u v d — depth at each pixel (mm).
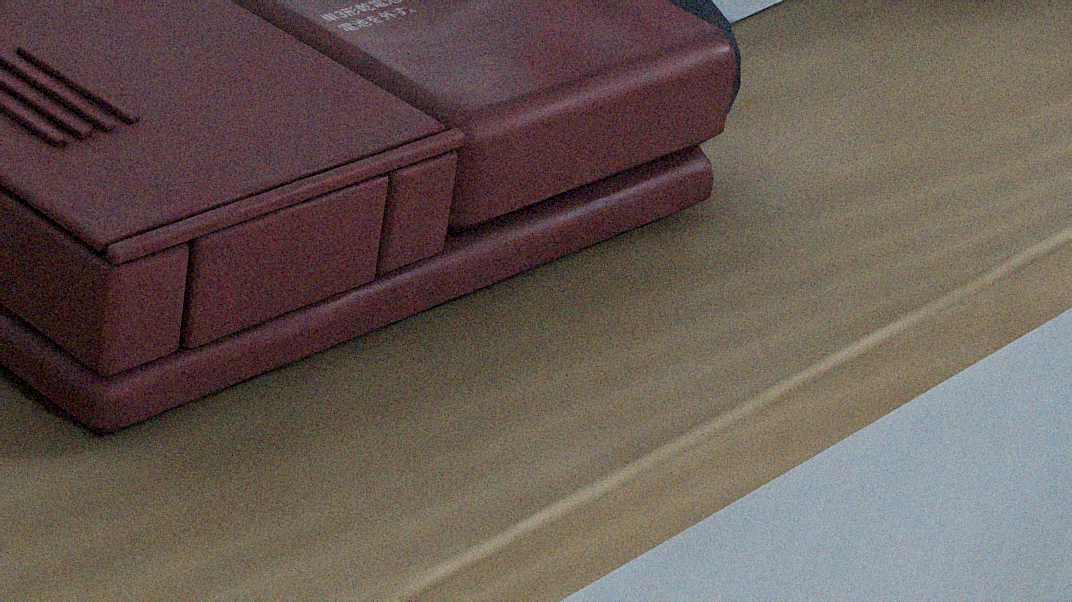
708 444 438
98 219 396
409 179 428
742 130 520
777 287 475
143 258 396
